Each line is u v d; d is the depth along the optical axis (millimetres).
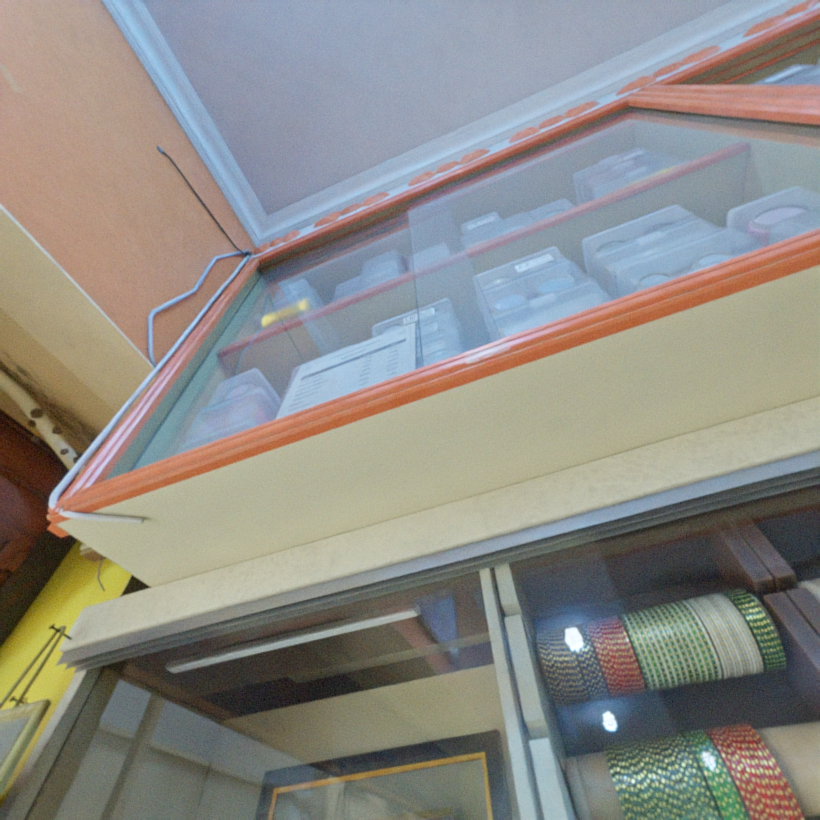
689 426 437
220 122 1084
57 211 634
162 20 965
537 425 426
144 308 738
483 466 458
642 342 372
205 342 818
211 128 1083
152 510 476
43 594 719
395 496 480
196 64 1013
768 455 391
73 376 720
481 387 394
